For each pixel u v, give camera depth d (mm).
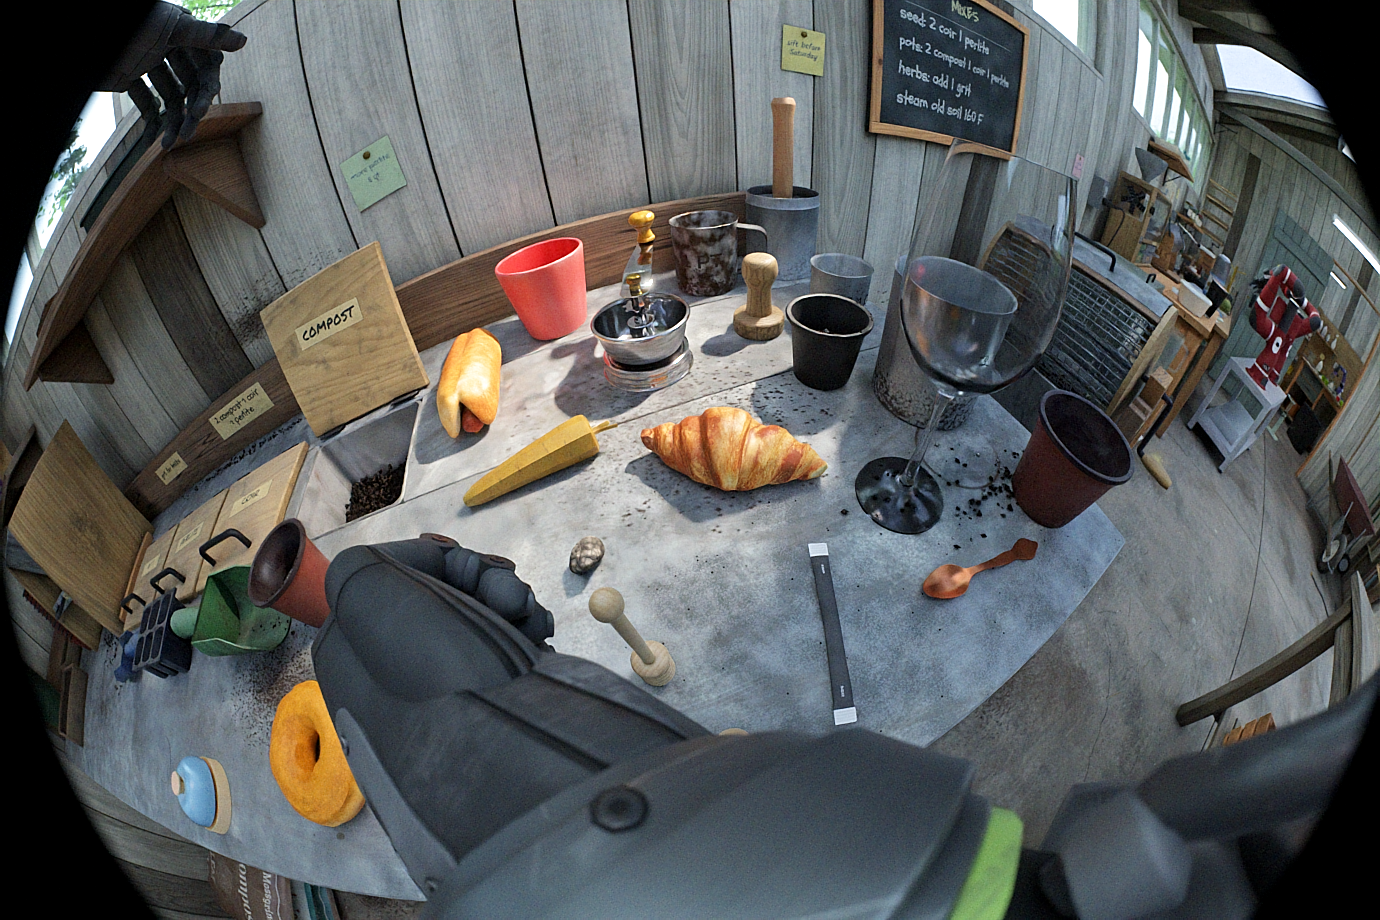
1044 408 218
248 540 245
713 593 236
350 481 410
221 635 166
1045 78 448
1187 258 1452
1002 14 318
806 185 565
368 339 348
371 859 106
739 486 273
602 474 303
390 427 398
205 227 188
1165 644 722
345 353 341
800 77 422
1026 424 641
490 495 283
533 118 370
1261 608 555
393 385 387
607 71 349
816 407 339
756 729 181
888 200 630
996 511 255
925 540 247
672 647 215
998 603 209
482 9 224
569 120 382
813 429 321
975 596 216
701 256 444
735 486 272
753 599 232
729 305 469
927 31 366
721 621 224
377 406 389
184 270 193
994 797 628
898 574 233
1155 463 467
